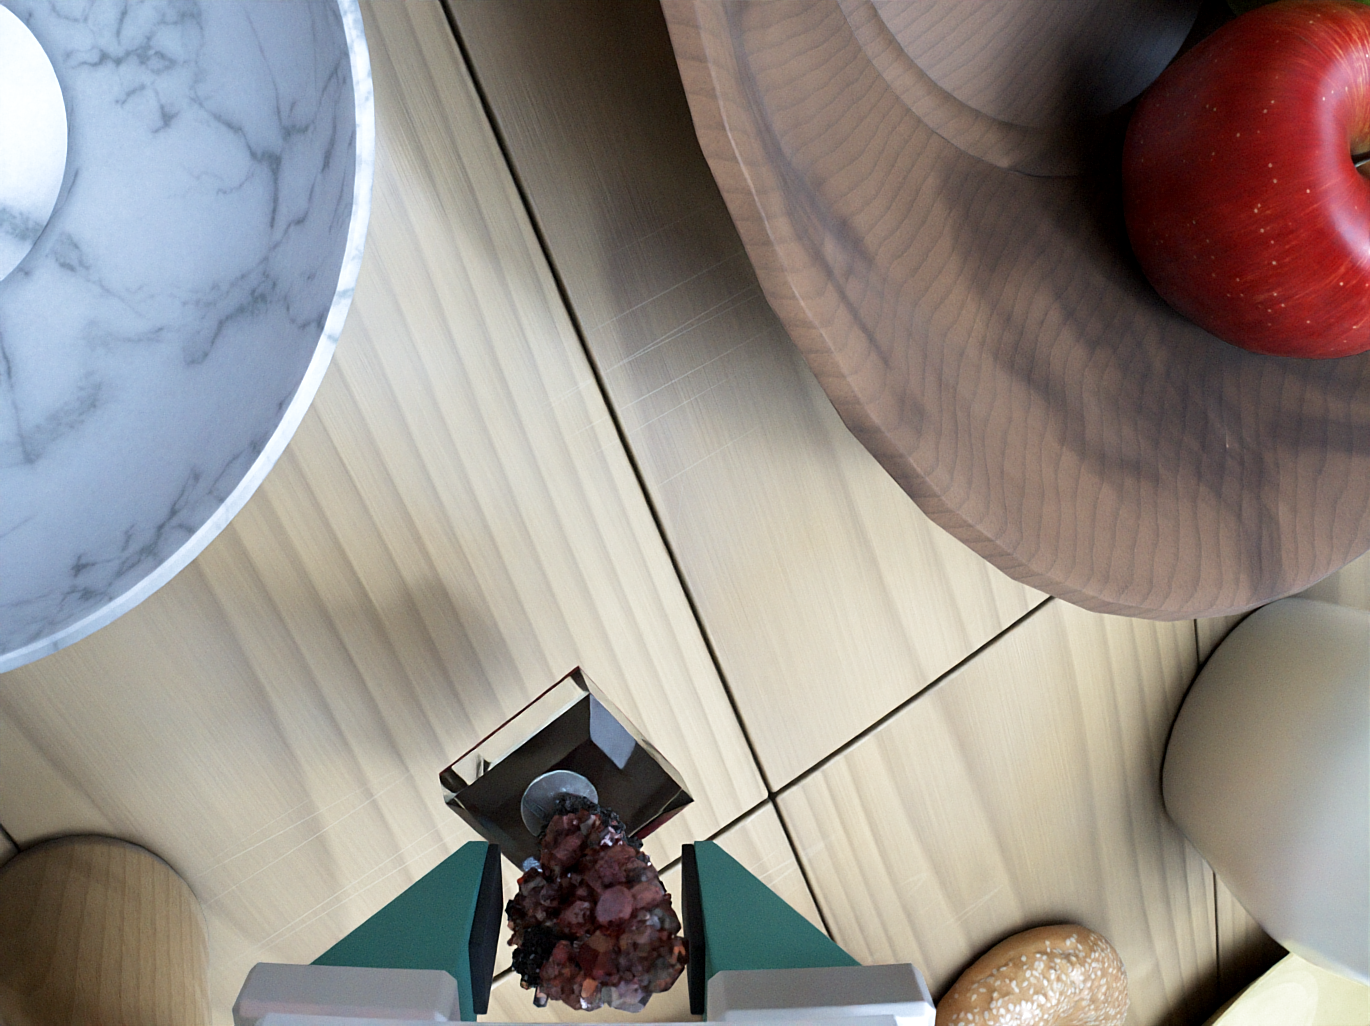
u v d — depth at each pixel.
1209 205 0.228
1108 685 0.371
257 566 0.234
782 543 0.292
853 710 0.322
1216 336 0.261
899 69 0.249
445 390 0.241
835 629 0.309
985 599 0.331
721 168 0.151
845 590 0.306
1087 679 0.365
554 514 0.261
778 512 0.289
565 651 0.274
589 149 0.237
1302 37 0.212
